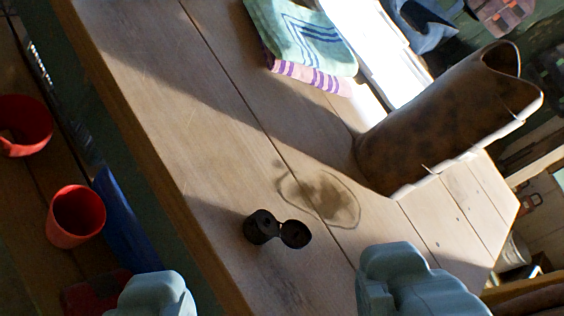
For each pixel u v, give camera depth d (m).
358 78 0.690
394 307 0.147
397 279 0.164
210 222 0.360
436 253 0.561
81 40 0.390
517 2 1.961
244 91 0.482
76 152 0.964
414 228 0.560
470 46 2.257
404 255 0.167
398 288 0.160
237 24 0.548
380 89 0.698
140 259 0.826
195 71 0.448
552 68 1.945
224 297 0.354
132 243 0.821
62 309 0.763
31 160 0.884
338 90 0.599
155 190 0.374
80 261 0.844
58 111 0.961
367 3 0.848
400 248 0.173
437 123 0.476
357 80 0.683
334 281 0.414
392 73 0.761
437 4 2.216
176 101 0.408
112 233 0.869
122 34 0.409
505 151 2.294
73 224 0.865
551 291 0.682
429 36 2.036
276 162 0.453
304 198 0.450
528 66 2.031
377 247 0.177
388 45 0.804
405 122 0.499
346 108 0.611
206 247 0.352
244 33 0.547
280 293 0.366
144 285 0.169
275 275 0.373
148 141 0.364
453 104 0.462
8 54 0.973
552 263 2.265
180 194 0.356
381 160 0.518
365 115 0.637
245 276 0.353
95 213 0.848
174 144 0.379
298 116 0.523
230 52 0.505
